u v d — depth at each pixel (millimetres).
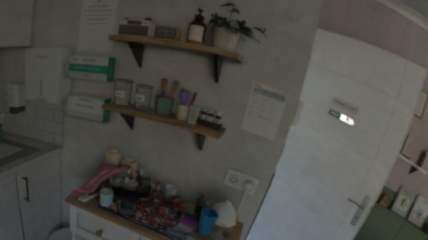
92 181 1162
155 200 1156
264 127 893
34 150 1406
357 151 1221
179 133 1103
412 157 1190
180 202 1099
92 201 1120
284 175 1772
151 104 1096
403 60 703
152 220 1020
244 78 834
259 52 747
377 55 841
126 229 1056
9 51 1305
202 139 1010
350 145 1251
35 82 1219
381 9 776
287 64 715
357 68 1002
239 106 905
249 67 800
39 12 1072
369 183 1204
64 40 1111
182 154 1149
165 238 969
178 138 1118
